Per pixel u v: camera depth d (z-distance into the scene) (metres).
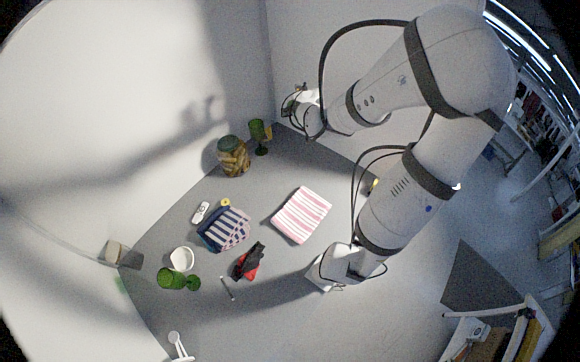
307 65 0.688
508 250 0.939
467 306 0.807
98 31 0.192
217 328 0.512
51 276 0.175
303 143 1.013
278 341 0.487
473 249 1.110
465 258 1.086
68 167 0.307
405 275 1.142
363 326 0.966
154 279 0.609
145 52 0.366
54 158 0.246
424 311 0.928
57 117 0.213
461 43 0.052
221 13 0.464
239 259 0.668
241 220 0.751
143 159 0.578
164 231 0.745
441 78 0.080
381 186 0.205
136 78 0.396
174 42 0.421
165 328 0.485
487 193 1.438
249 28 0.598
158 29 0.346
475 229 1.226
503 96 0.052
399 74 0.119
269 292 0.600
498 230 1.130
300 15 0.512
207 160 0.878
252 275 0.632
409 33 0.089
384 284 1.131
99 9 0.143
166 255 0.678
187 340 0.467
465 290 0.908
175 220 0.778
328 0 0.404
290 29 0.590
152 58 0.399
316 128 0.356
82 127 0.311
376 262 0.256
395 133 0.635
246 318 0.541
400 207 0.175
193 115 0.672
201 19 0.430
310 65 0.679
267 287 0.611
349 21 0.431
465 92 0.068
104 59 0.267
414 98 0.115
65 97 0.213
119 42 0.274
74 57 0.175
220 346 0.468
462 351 0.415
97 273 0.444
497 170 1.627
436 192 0.145
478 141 0.104
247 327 0.520
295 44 0.638
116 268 0.610
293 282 0.619
